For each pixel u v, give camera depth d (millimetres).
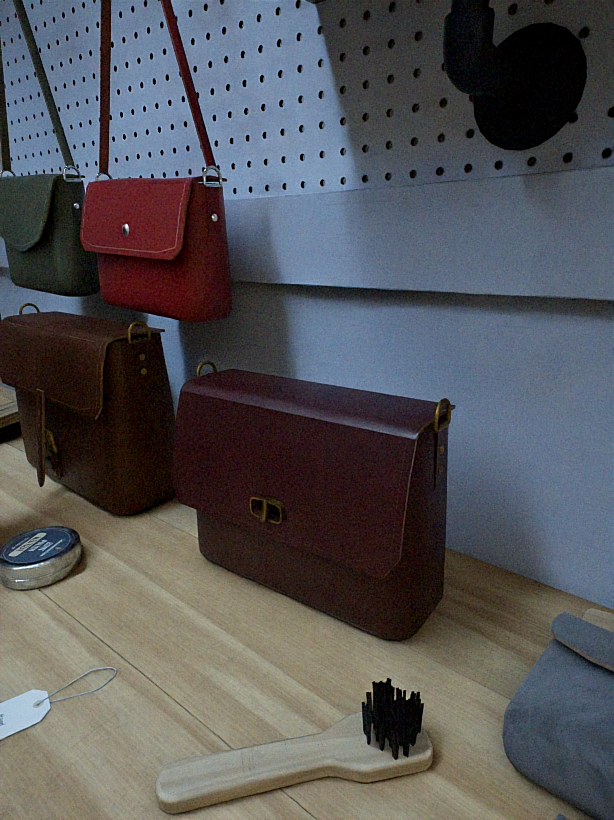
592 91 389
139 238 563
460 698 385
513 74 367
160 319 781
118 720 376
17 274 791
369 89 493
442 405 394
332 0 495
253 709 381
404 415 403
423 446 391
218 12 579
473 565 532
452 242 459
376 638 442
